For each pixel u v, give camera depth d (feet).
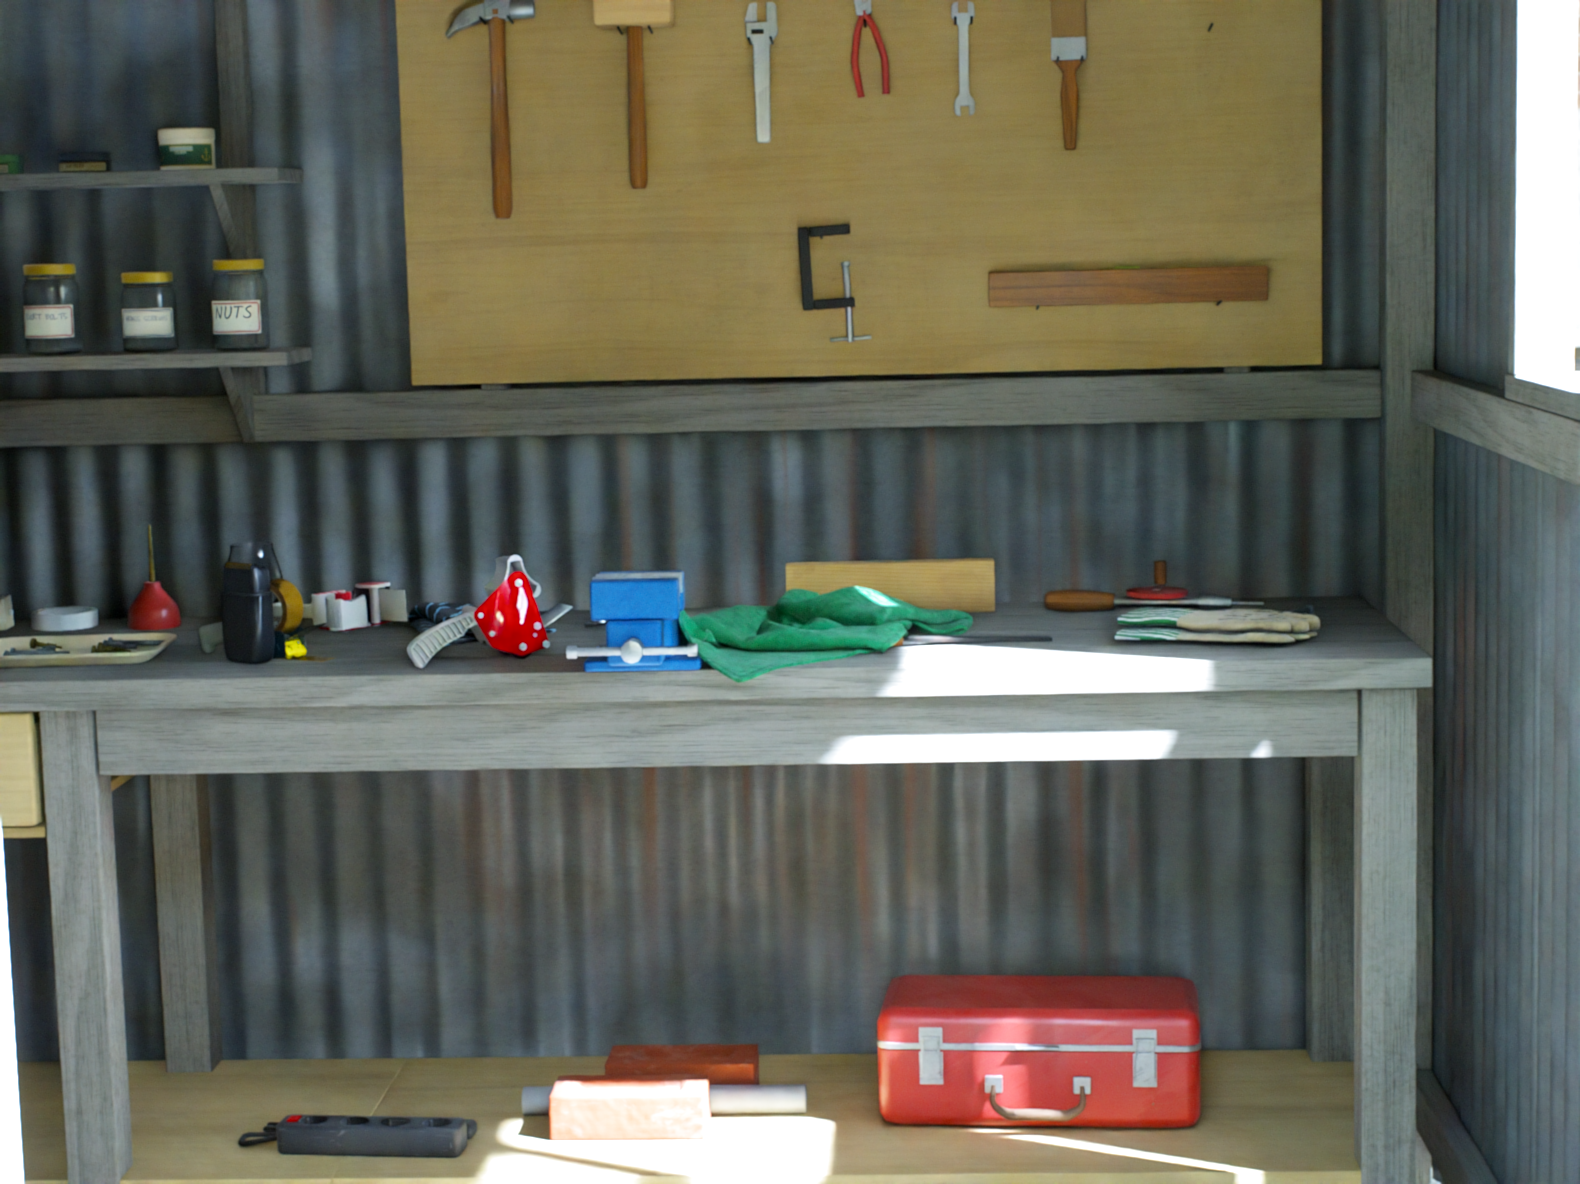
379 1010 14.341
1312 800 13.493
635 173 13.320
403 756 12.050
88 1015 12.276
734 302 13.545
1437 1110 13.184
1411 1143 12.040
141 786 14.219
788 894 14.116
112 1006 12.322
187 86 13.772
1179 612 12.458
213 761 12.097
